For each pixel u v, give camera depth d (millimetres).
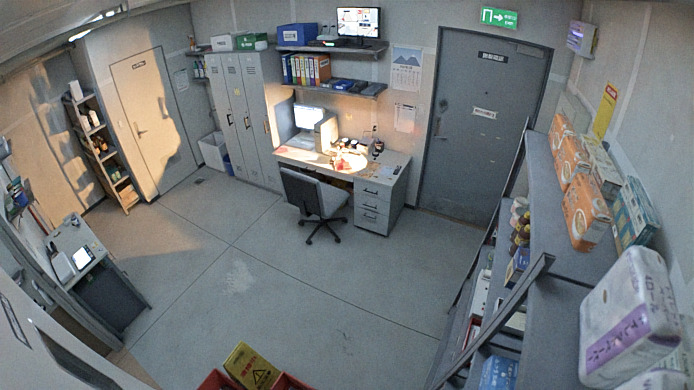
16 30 540
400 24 2185
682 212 410
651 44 570
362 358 2007
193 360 1954
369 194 2732
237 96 2955
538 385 376
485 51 2022
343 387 1829
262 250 2915
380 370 1921
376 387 1817
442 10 1947
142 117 3116
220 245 2976
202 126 4063
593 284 519
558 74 1752
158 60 3038
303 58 2575
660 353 208
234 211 3415
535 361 414
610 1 880
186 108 3697
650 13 533
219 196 3662
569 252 607
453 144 2675
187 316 2280
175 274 2652
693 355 199
